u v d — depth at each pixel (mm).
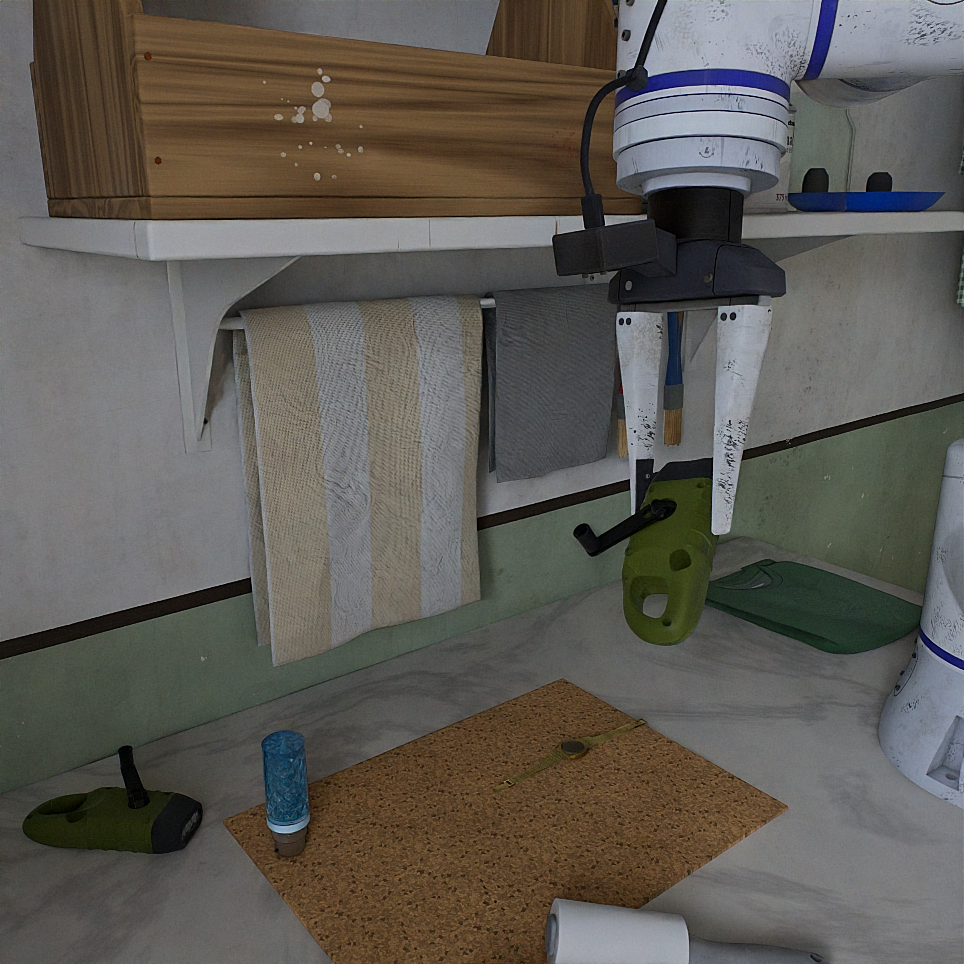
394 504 896
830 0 481
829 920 637
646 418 588
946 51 495
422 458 892
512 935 620
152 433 791
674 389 1162
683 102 494
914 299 1541
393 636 1009
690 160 499
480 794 769
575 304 985
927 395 1649
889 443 1602
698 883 672
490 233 610
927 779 774
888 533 1677
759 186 546
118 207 534
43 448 739
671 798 763
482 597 1079
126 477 786
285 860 692
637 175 525
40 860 697
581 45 725
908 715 803
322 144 544
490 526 1061
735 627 1080
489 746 837
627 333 581
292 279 840
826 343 1405
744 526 1384
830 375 1433
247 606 888
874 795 772
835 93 643
